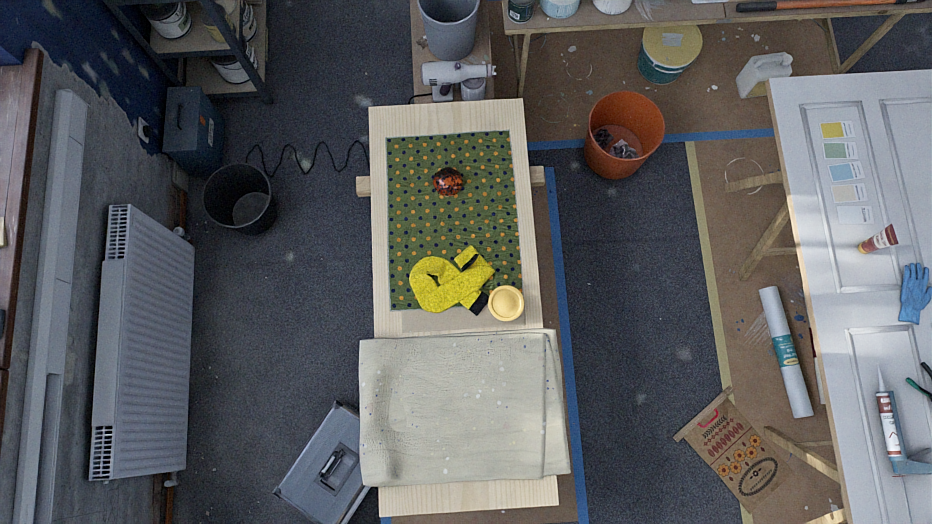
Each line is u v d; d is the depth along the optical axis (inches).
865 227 95.21
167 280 108.51
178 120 116.66
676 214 127.11
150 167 114.30
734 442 116.51
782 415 117.83
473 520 113.44
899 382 89.79
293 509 113.87
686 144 130.64
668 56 125.46
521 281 93.30
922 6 102.38
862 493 86.25
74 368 88.71
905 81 100.98
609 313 122.36
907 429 88.26
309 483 106.11
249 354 120.40
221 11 109.87
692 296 123.17
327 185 128.46
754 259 117.06
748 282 123.80
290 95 133.19
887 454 87.46
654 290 123.44
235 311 122.35
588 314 122.31
